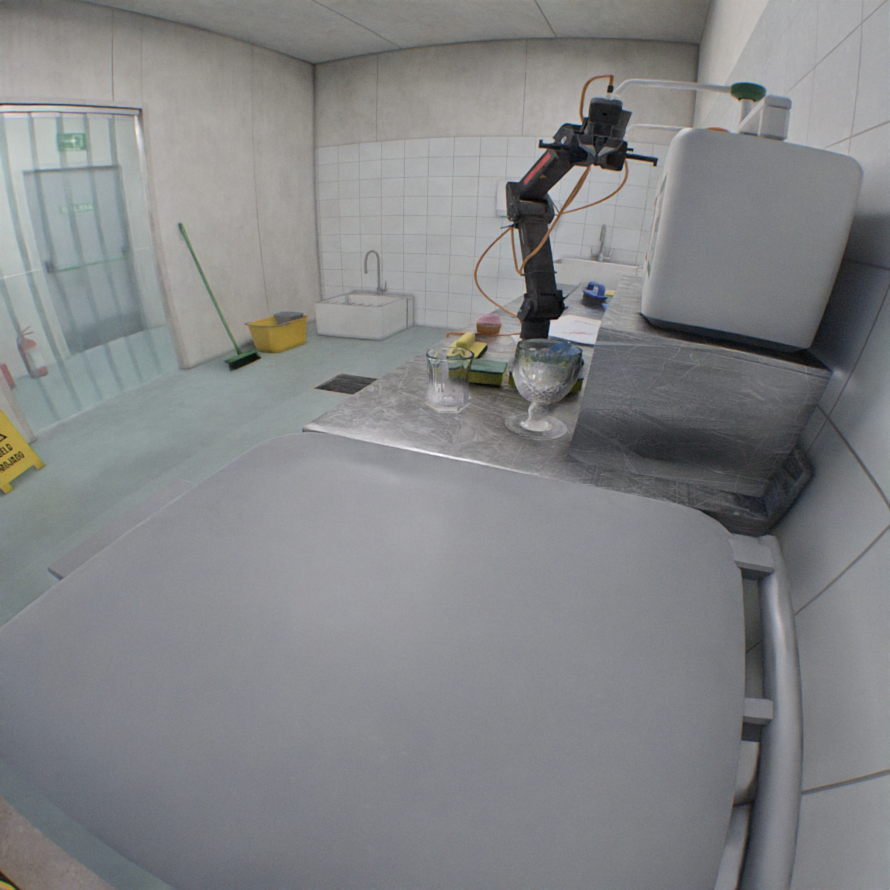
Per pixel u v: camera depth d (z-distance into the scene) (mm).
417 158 2936
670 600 273
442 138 2765
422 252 3484
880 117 245
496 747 182
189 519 337
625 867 118
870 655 208
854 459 324
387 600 273
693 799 152
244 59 2006
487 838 136
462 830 140
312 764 170
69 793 143
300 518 343
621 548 318
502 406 693
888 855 87
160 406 2420
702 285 395
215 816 138
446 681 220
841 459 347
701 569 301
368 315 3398
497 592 281
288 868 119
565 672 224
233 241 2875
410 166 2999
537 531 336
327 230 3611
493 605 271
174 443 2042
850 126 310
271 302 3518
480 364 777
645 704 203
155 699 192
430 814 148
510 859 125
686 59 1793
